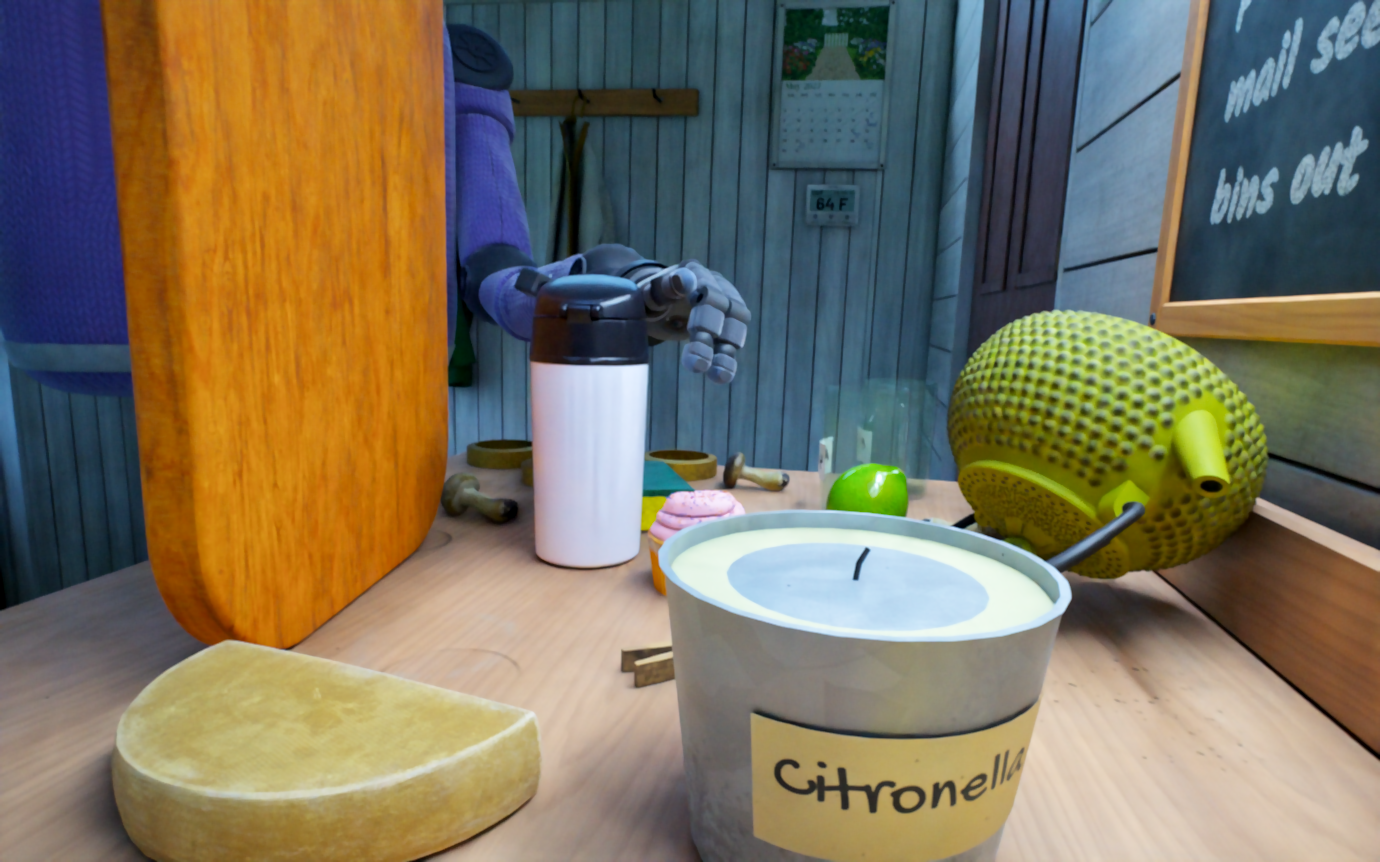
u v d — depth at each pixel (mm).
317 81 339
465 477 562
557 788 252
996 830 199
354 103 372
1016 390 373
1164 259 543
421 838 212
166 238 261
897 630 189
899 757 177
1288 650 348
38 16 660
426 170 464
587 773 261
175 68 253
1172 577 473
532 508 602
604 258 634
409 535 466
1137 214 641
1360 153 346
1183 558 378
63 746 265
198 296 270
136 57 251
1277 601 360
